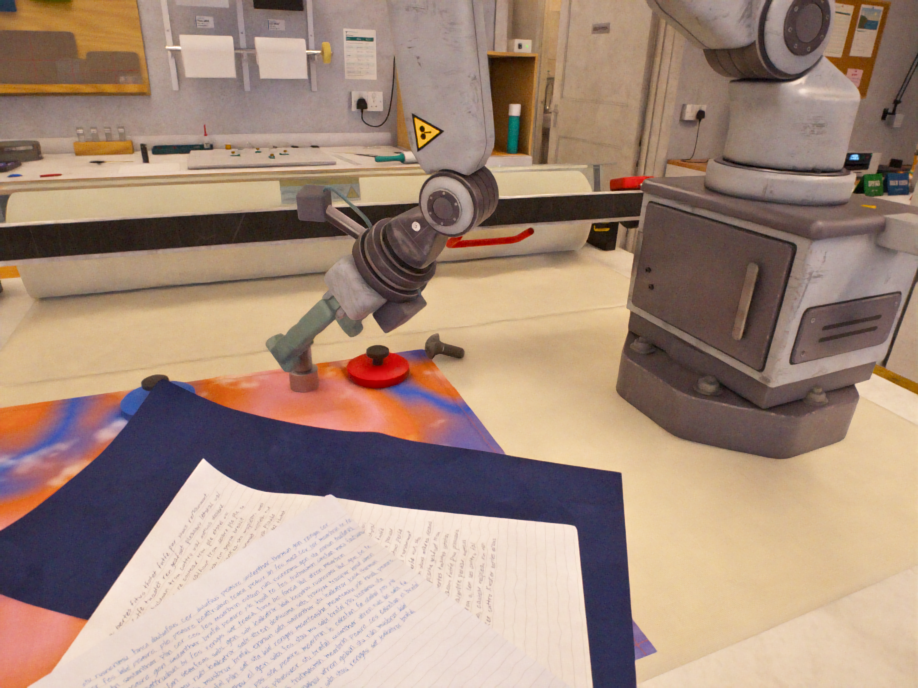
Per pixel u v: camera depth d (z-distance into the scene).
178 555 0.392
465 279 0.953
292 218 0.756
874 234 0.464
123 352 0.678
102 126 2.399
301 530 0.409
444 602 0.367
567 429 0.557
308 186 0.485
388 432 0.542
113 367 0.643
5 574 0.371
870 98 3.911
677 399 0.537
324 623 0.349
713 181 0.526
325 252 0.915
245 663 0.322
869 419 0.587
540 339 0.745
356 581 0.379
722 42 0.439
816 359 0.498
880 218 0.457
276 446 0.515
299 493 0.459
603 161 3.868
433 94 0.387
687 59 3.279
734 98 0.506
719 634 0.352
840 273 0.465
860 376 0.548
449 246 0.901
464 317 0.805
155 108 2.444
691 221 0.538
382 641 0.340
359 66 2.671
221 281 0.910
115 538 0.408
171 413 0.538
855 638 0.352
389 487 0.469
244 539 0.409
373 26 2.627
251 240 0.742
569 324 0.793
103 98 2.362
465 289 0.909
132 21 2.284
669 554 0.413
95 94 2.335
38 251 0.660
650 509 0.456
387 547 0.409
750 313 0.493
